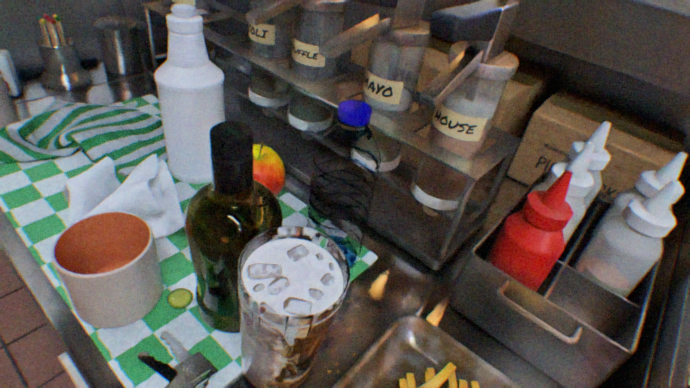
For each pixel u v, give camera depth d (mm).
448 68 365
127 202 429
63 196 502
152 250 364
